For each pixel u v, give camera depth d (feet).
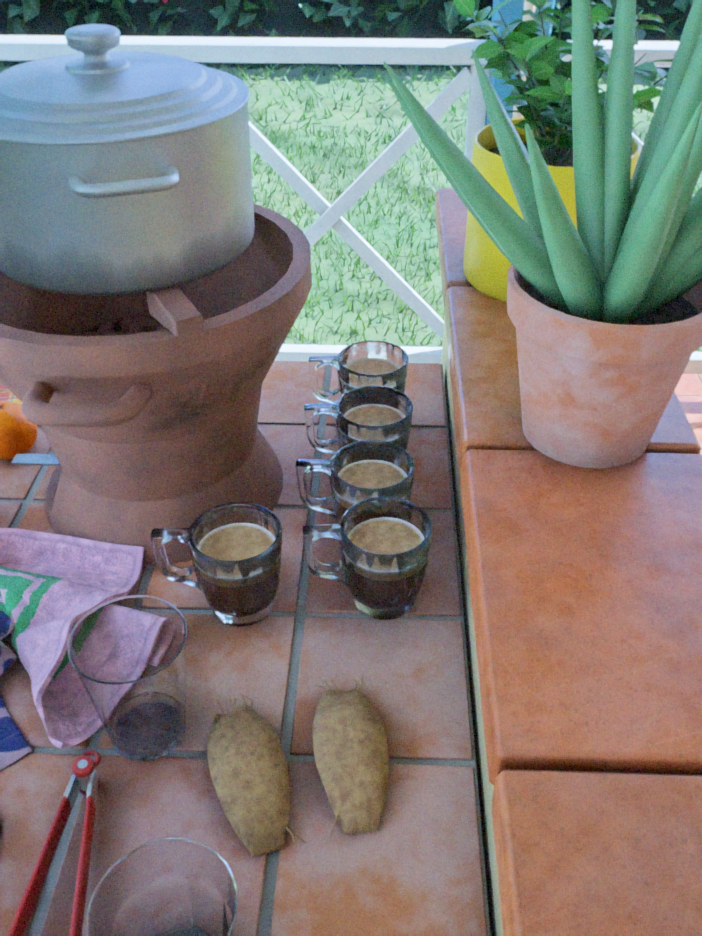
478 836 2.072
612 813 1.404
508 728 1.531
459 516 2.999
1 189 2.151
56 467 3.131
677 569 1.846
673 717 1.550
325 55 6.572
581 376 1.933
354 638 2.556
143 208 2.156
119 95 2.124
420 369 3.745
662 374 1.930
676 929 1.261
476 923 1.912
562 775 1.458
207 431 2.629
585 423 2.024
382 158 7.072
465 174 1.705
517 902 1.296
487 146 2.870
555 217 1.611
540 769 1.506
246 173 2.391
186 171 2.166
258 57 6.595
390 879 1.989
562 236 1.656
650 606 1.761
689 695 1.588
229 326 2.278
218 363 2.331
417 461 3.230
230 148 2.262
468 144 6.975
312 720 2.330
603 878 1.320
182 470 2.682
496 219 1.778
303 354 8.172
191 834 2.073
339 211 7.348
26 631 2.470
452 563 2.804
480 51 2.461
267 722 2.249
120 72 2.233
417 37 18.901
